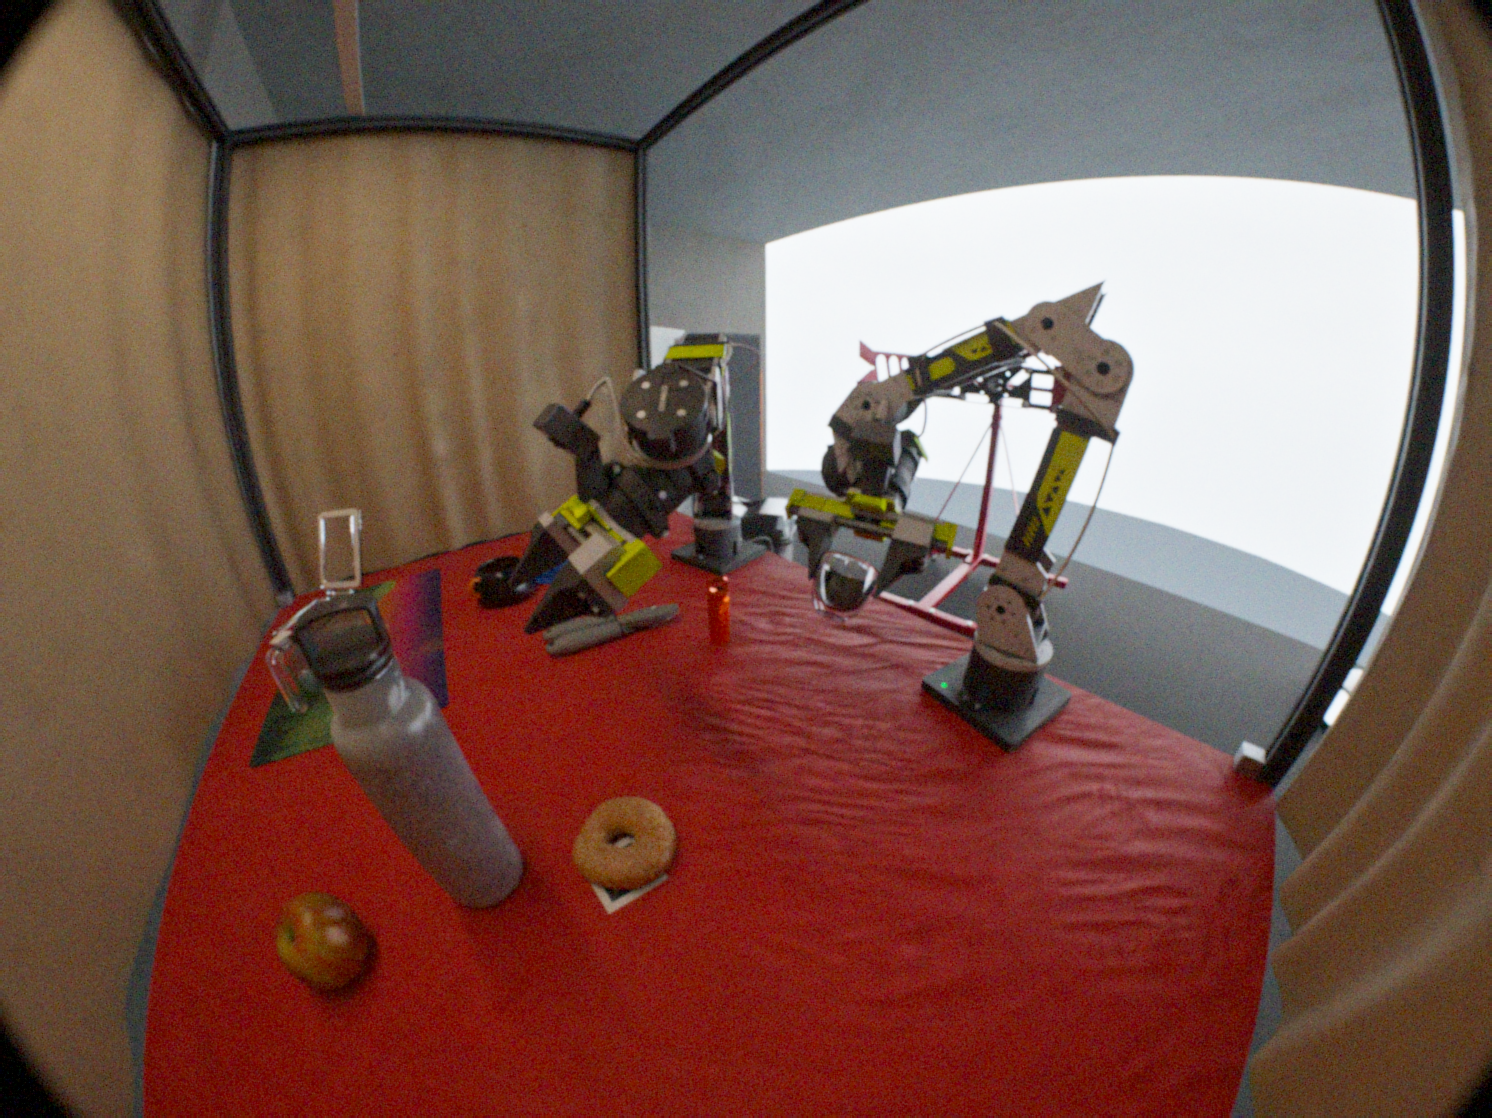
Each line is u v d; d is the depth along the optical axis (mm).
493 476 992
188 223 298
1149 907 223
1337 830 150
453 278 773
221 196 345
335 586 504
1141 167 1455
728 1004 209
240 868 201
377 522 816
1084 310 299
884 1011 200
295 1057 93
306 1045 105
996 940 235
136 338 237
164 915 118
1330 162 637
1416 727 107
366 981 168
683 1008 205
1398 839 89
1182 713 1245
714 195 2710
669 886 295
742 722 477
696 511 839
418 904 240
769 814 364
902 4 823
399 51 724
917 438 485
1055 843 303
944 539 425
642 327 1069
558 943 239
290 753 342
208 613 408
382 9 511
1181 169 1314
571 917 260
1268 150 830
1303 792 224
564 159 815
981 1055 160
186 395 384
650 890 290
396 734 192
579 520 322
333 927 167
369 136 515
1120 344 289
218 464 492
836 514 473
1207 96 747
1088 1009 168
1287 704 1130
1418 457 142
